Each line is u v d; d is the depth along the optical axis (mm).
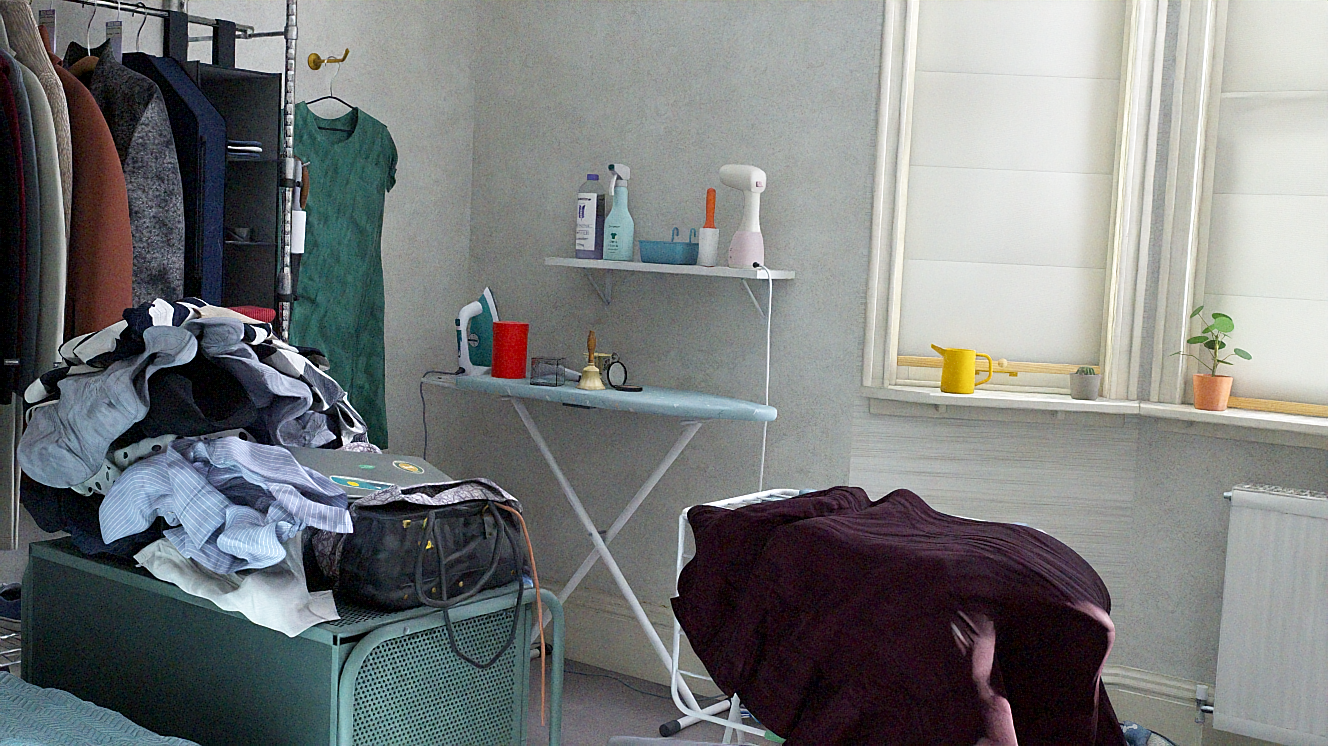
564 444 4352
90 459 2257
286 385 2374
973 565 2320
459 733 2255
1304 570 3383
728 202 3967
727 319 3986
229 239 3360
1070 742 2374
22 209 2741
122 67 3048
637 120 4137
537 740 3639
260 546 2069
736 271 3736
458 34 4423
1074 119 3698
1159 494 3709
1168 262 3648
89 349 2330
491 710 2311
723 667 2503
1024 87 3698
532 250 4392
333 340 4016
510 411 4475
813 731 2341
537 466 4420
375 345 4144
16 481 2931
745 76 3916
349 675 2029
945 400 3643
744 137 3927
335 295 4002
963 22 3693
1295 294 3518
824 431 3821
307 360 2487
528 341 4418
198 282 3065
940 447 3764
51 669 2469
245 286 3466
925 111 3717
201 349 2317
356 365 4128
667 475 4131
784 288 3874
